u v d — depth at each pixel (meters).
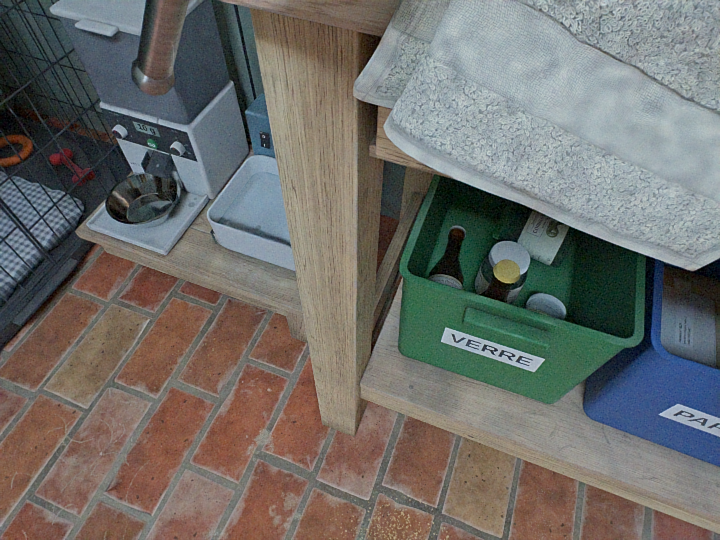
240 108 1.144
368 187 0.404
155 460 0.897
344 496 0.869
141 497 0.860
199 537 0.826
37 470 0.884
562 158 0.197
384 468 0.897
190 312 1.080
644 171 0.198
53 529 0.829
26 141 1.333
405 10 0.182
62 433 0.923
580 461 0.672
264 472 0.889
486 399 0.722
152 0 0.120
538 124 0.188
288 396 0.974
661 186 0.201
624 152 0.194
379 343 0.772
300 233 0.446
